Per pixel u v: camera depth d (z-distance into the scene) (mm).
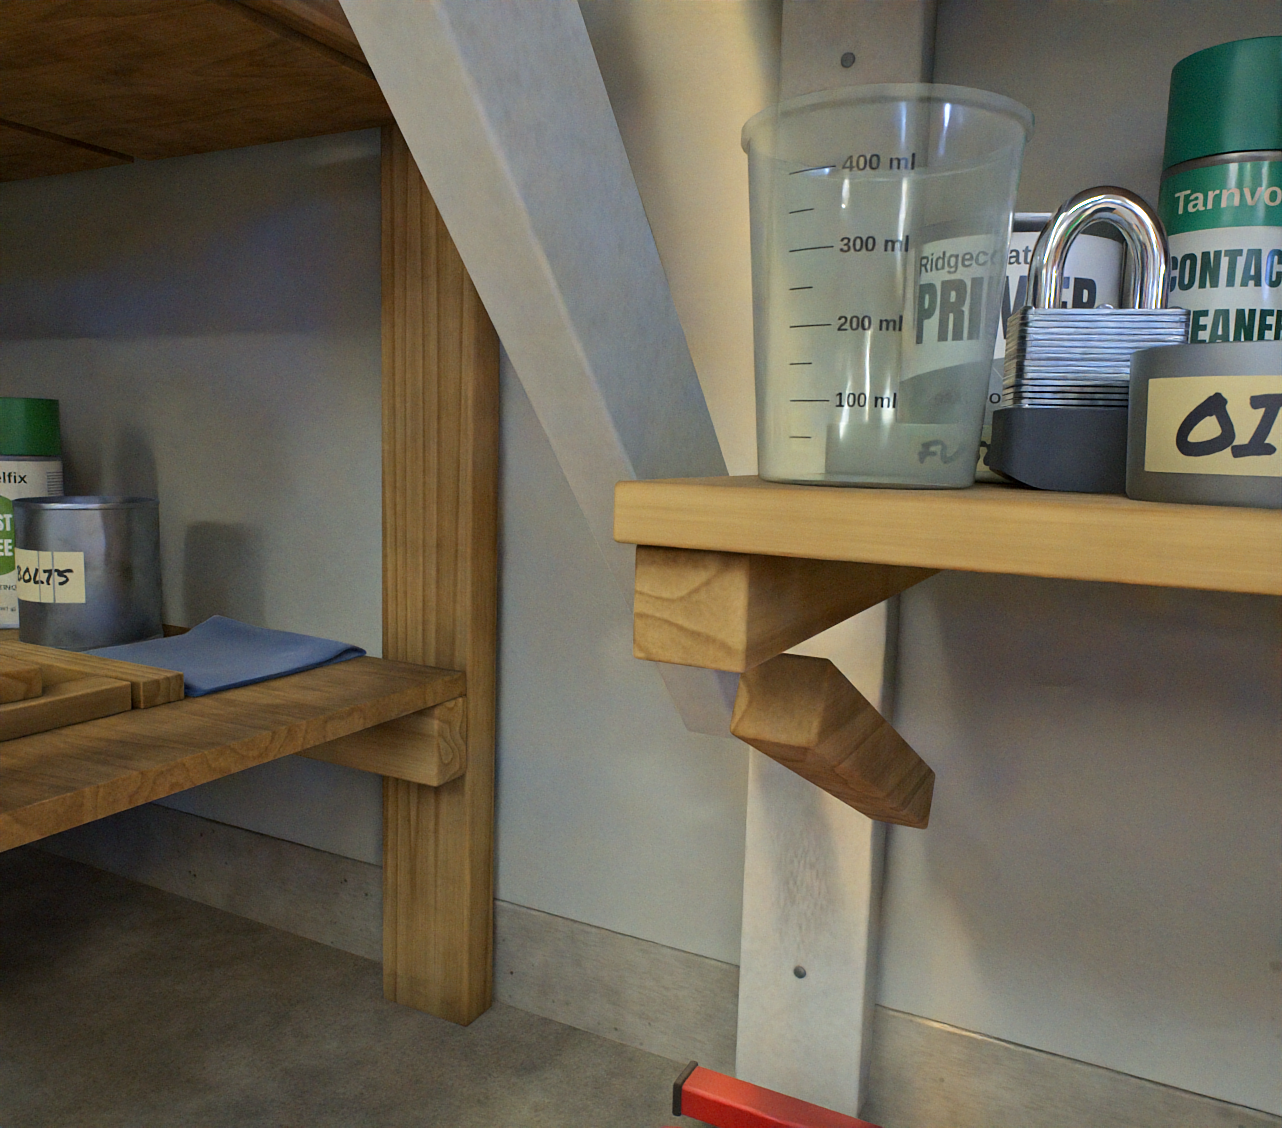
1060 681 635
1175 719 607
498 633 829
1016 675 646
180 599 1002
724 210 705
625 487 300
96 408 1031
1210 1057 617
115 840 1079
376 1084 747
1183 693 604
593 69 398
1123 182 592
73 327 1035
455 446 766
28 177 954
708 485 290
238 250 919
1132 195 316
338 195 860
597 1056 789
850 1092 686
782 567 324
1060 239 320
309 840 953
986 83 620
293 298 895
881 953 706
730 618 301
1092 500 262
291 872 961
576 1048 798
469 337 751
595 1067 775
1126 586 612
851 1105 687
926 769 582
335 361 880
